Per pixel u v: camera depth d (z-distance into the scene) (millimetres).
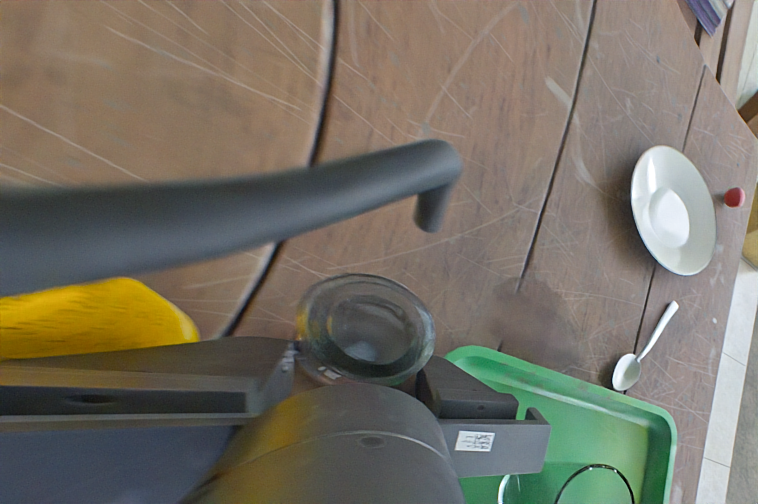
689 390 458
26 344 159
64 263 53
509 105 344
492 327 322
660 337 435
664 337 438
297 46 273
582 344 372
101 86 239
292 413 117
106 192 53
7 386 123
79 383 126
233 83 257
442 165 67
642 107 433
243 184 56
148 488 128
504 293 330
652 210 429
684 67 472
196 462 128
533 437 177
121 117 238
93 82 238
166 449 125
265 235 57
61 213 52
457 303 307
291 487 85
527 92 354
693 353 465
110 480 125
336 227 267
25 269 52
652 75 443
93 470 123
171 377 136
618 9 417
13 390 123
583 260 379
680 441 444
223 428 126
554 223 362
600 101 400
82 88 236
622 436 391
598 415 375
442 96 313
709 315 486
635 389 409
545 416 342
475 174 322
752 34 1554
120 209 53
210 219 55
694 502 451
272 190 57
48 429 119
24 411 125
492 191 329
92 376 130
